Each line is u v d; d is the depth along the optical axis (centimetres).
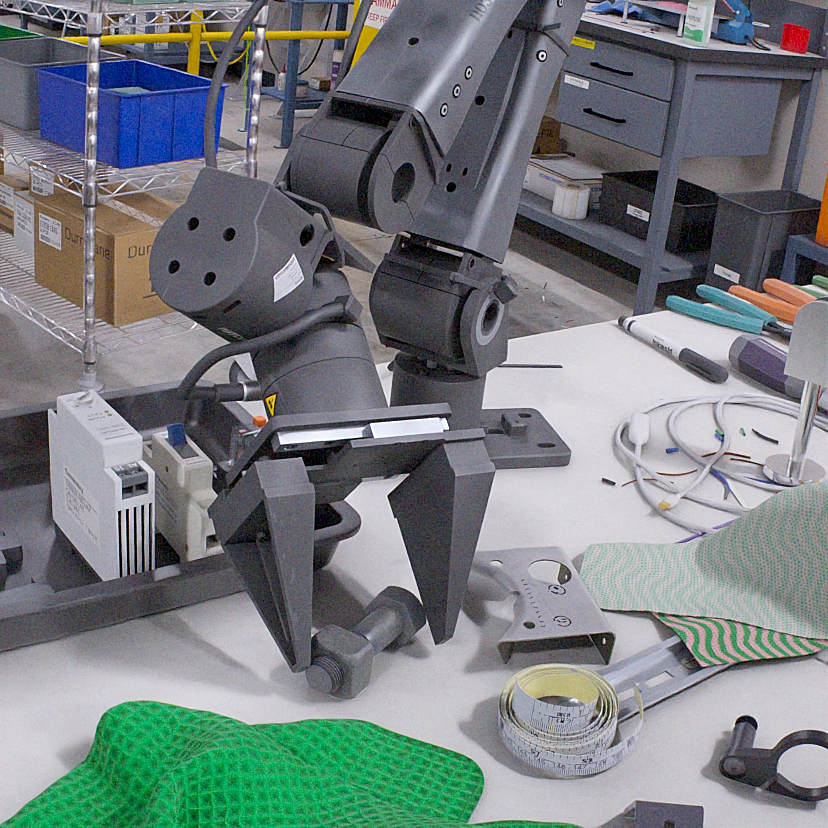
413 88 61.2
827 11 351.3
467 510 58.5
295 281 55.6
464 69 63.0
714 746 55.8
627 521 75.6
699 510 77.8
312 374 57.7
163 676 56.6
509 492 77.5
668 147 333.9
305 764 49.2
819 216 327.5
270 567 56.9
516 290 73.0
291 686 57.1
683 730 56.8
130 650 58.1
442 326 72.5
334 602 64.1
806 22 361.5
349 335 59.4
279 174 62.2
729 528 69.5
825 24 353.2
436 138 62.8
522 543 71.8
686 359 101.0
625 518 75.9
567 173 411.4
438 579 59.6
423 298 72.8
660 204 341.1
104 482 57.8
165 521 65.6
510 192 73.6
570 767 52.5
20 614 54.1
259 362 59.7
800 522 66.1
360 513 73.1
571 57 356.1
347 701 56.5
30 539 65.4
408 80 61.6
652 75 330.7
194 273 53.3
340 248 58.8
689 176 425.8
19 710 52.7
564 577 66.9
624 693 59.2
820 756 55.5
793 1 363.7
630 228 384.5
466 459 58.7
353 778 51.1
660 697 57.9
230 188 53.7
